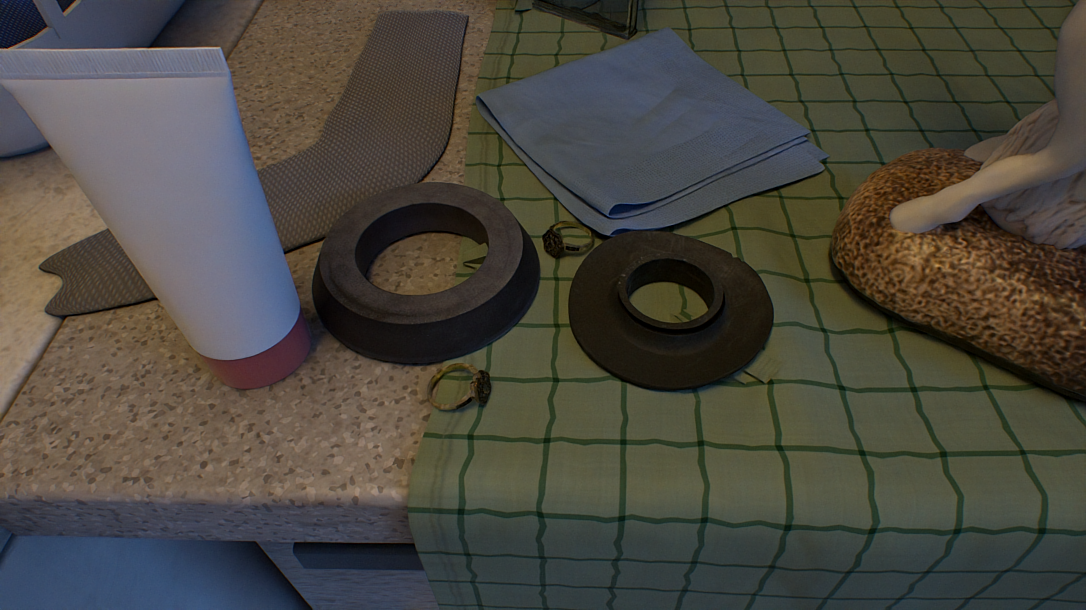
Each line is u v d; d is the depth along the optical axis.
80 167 0.195
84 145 0.190
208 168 0.194
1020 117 0.357
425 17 0.431
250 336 0.236
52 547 0.278
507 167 0.340
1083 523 0.219
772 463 0.228
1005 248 0.241
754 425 0.239
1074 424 0.237
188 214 0.202
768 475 0.226
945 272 0.244
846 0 0.443
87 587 0.298
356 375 0.260
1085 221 0.228
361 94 0.379
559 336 0.268
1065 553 0.228
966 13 0.429
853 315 0.273
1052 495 0.220
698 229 0.307
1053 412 0.241
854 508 0.221
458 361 0.261
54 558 0.279
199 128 0.187
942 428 0.238
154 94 0.182
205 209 0.202
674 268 0.279
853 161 0.336
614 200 0.300
